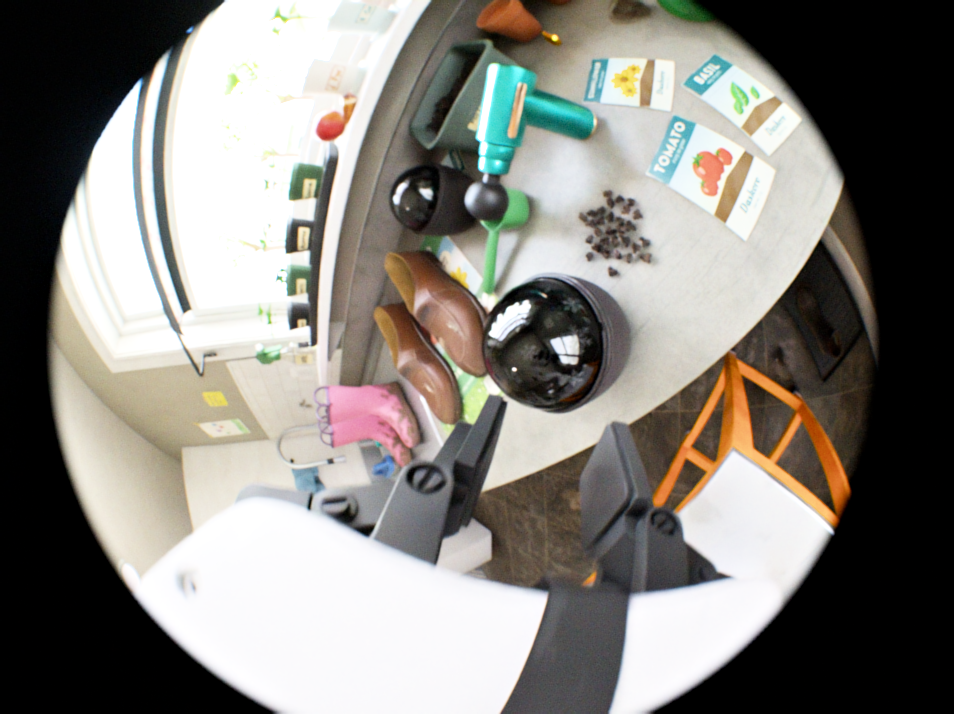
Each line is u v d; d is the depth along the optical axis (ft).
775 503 0.247
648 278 0.654
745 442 0.477
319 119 0.878
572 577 4.024
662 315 0.631
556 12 0.474
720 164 0.350
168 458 2.770
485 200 0.798
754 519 0.299
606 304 0.596
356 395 2.137
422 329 1.868
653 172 0.545
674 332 0.603
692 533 0.495
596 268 0.803
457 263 1.446
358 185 1.619
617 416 0.779
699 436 2.404
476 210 0.835
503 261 1.171
